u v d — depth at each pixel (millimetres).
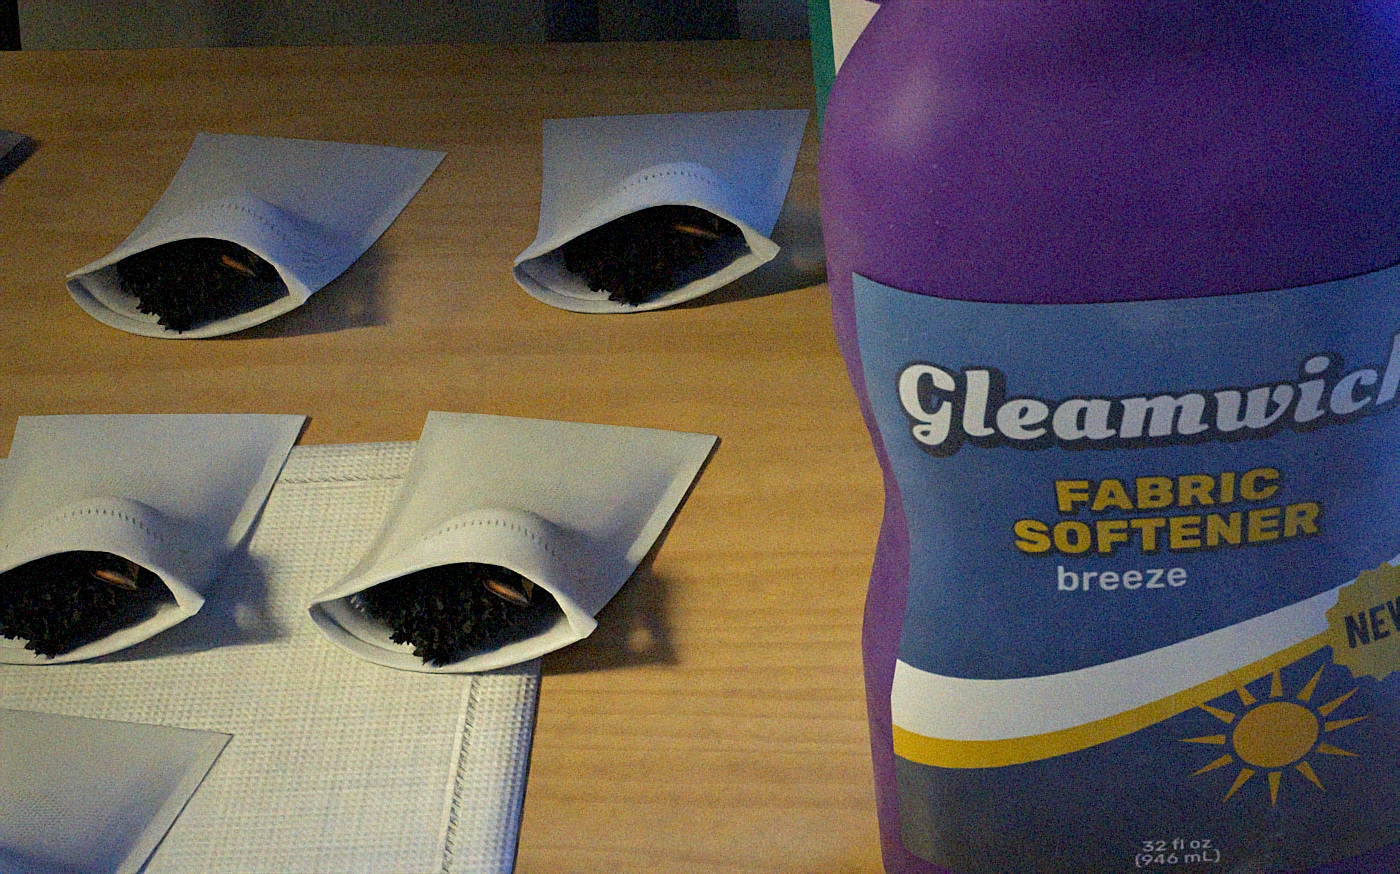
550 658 778
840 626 781
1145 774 663
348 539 813
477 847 731
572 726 760
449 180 930
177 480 819
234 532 814
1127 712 655
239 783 750
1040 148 588
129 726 764
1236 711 656
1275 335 607
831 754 749
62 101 972
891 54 597
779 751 750
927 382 616
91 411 858
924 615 655
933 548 646
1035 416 616
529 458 823
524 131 947
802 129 940
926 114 592
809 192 917
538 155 938
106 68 985
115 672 780
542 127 948
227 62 984
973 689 657
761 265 892
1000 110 588
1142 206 591
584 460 822
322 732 761
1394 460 635
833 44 796
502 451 828
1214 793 667
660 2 1075
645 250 874
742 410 845
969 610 650
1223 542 637
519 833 735
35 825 726
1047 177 590
